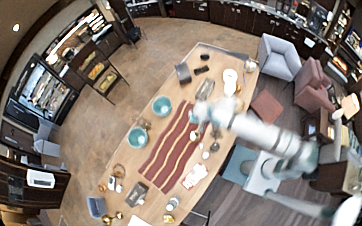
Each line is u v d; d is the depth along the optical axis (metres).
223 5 2.365
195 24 3.277
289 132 1.478
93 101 2.579
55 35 1.721
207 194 1.379
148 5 3.596
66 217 1.191
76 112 2.573
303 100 1.323
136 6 3.850
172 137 0.919
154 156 0.872
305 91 1.206
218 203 1.284
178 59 2.605
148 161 0.861
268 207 1.050
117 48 3.454
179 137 0.910
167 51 2.817
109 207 0.702
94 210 0.614
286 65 1.512
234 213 1.155
